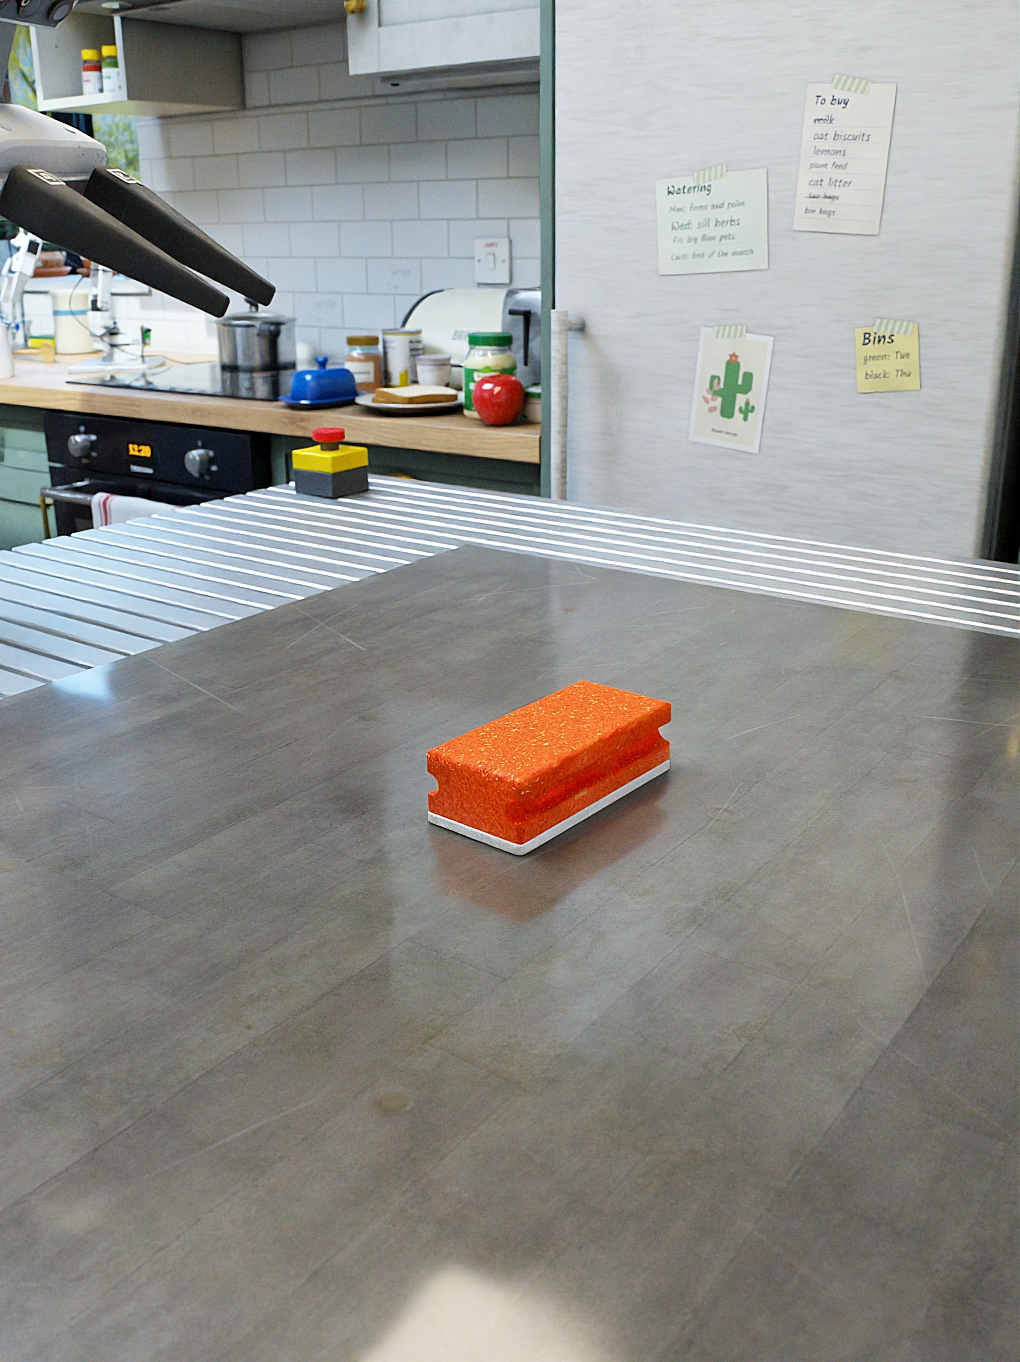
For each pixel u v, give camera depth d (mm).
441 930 613
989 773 777
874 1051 519
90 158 594
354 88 2576
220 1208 440
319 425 2065
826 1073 506
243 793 763
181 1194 446
